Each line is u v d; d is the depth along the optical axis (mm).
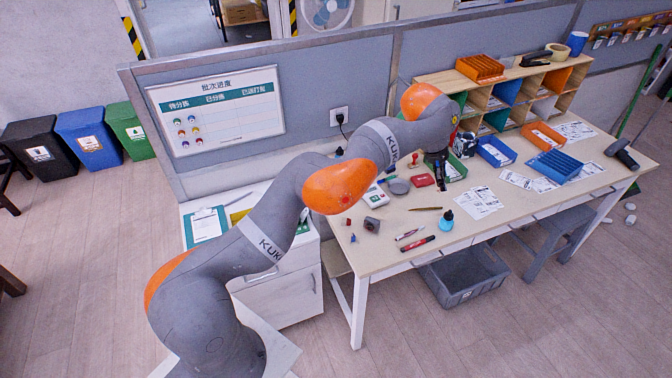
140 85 1115
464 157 1576
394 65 1435
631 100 2375
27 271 2042
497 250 2126
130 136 2603
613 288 1934
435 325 1789
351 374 1622
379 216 1330
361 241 1244
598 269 2023
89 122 2431
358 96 1475
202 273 771
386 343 1724
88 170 2702
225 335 744
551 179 1472
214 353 742
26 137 2312
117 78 2555
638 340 1726
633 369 1629
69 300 1906
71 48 2330
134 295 1924
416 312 1840
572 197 1400
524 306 1860
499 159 1565
